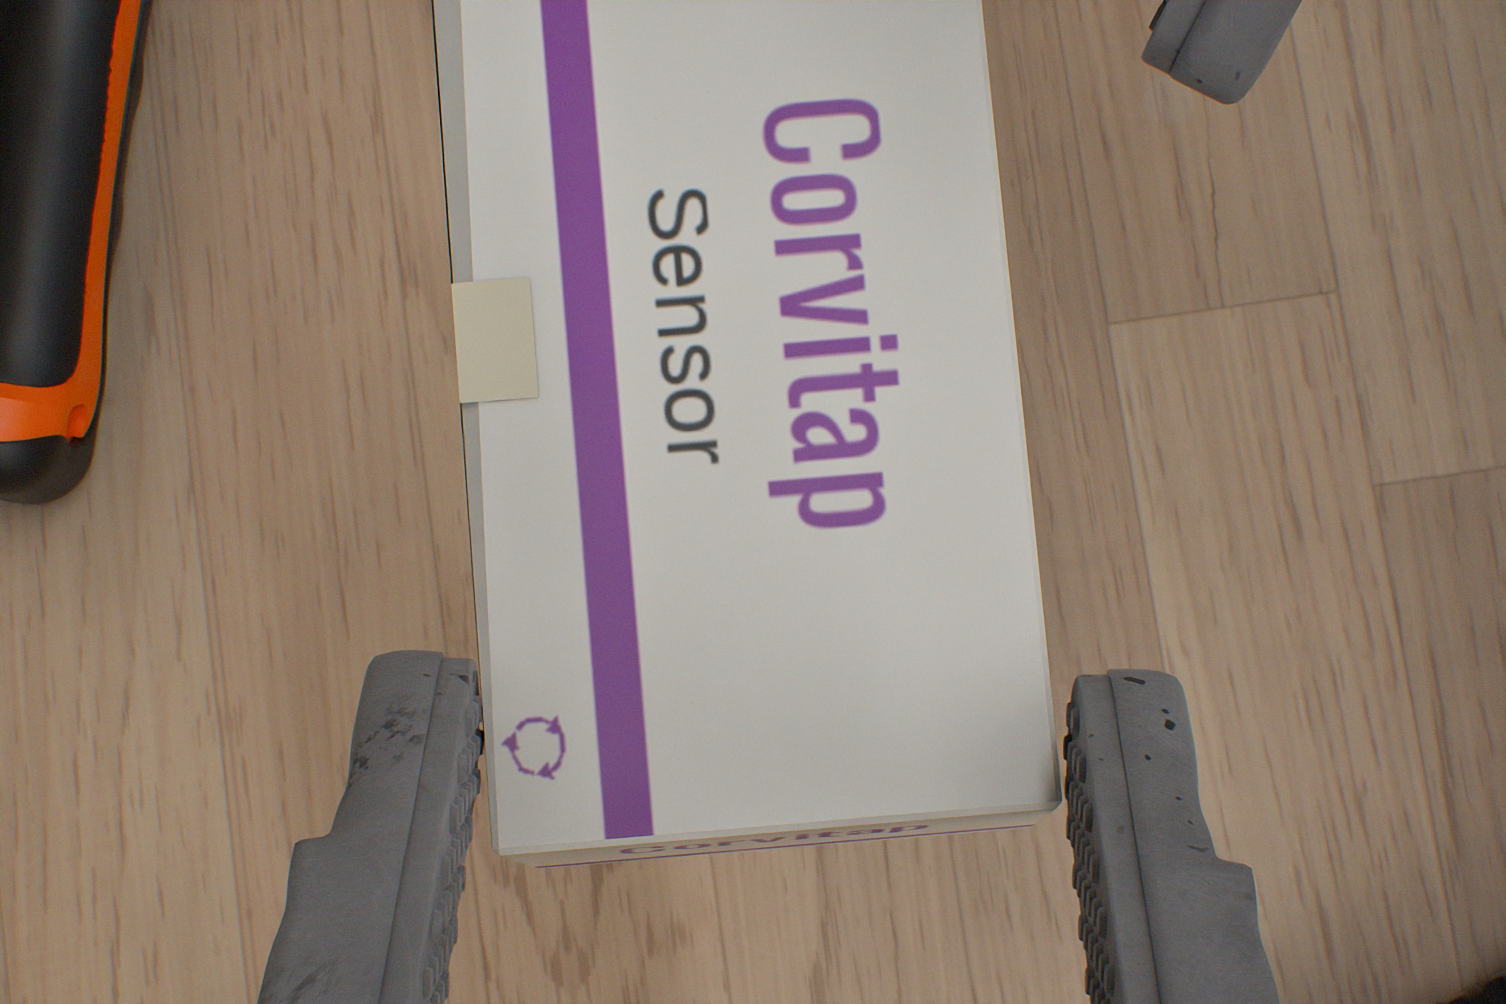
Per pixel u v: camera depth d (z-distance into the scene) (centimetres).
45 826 59.4
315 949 28.2
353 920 28.5
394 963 28.1
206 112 61.8
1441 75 60.9
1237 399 60.0
